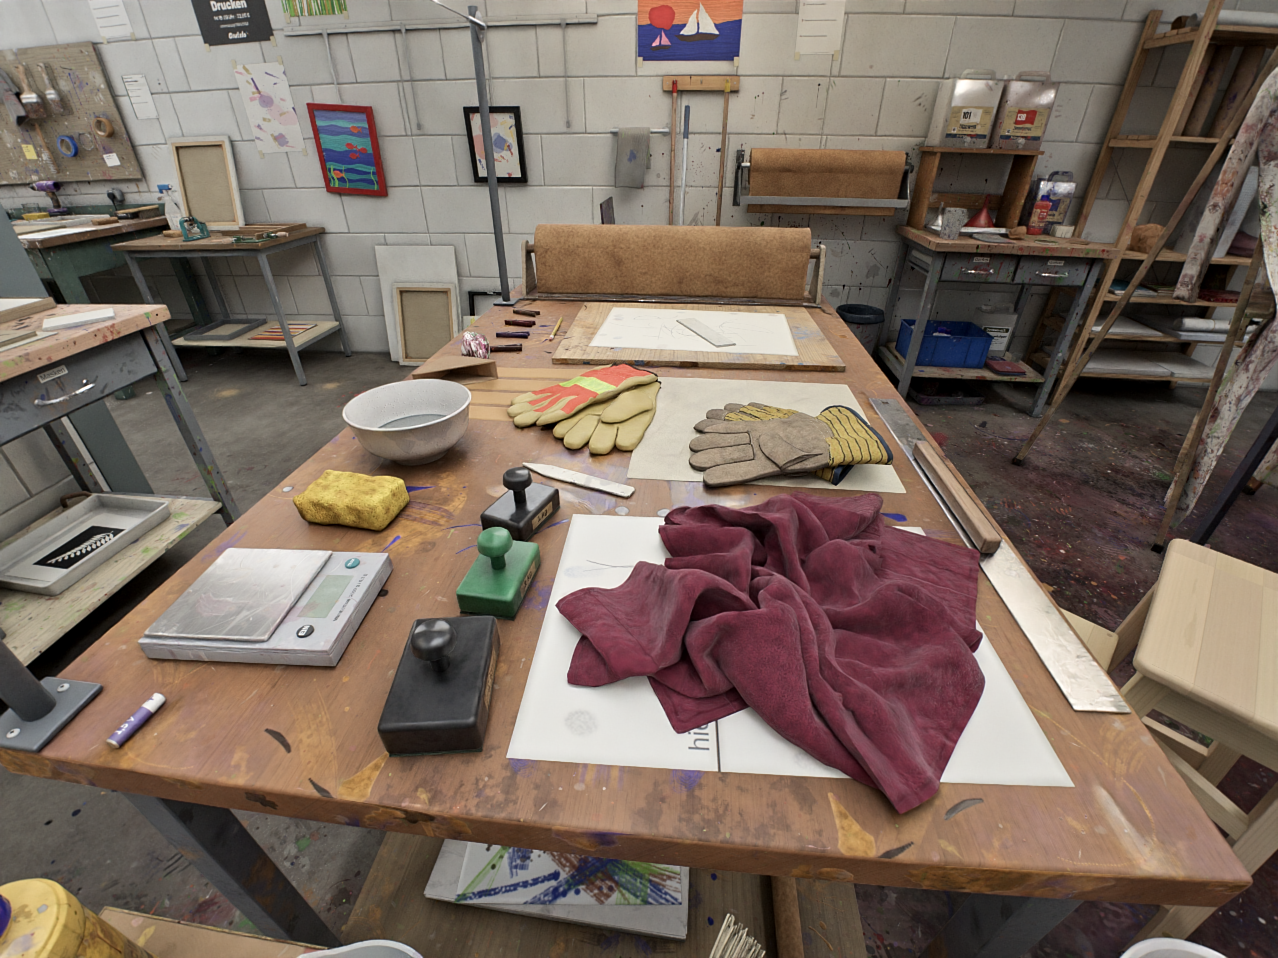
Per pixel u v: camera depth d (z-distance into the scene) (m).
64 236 2.631
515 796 0.365
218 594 0.486
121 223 2.976
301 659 0.448
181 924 0.394
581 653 0.453
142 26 2.754
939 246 2.432
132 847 1.094
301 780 0.372
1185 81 2.153
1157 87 2.488
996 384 3.228
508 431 0.818
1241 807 1.153
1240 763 1.240
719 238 1.393
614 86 2.728
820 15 2.491
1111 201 2.761
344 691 0.434
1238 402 1.605
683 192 2.687
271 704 0.423
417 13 2.636
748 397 0.922
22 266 1.663
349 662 0.458
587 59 2.677
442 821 0.361
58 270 2.659
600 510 0.647
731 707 0.418
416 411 0.804
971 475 2.351
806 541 0.535
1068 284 2.493
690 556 0.534
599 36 2.621
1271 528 2.022
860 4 2.454
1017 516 2.094
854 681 0.395
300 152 3.030
